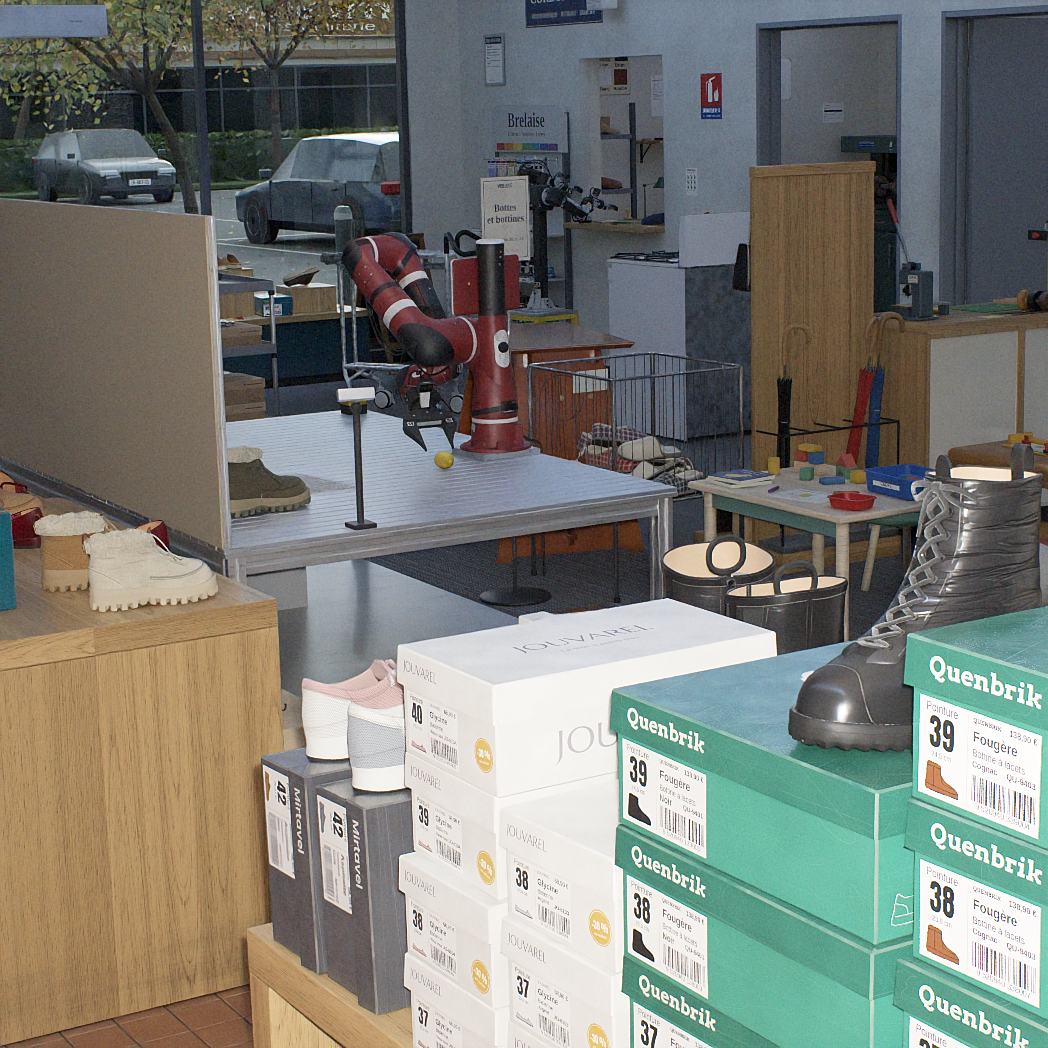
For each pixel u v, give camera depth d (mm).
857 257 8084
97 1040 4095
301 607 6578
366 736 2286
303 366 13503
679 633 2149
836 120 16317
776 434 7853
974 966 1458
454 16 14441
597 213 13518
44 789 4034
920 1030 1506
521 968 1981
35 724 4005
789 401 7797
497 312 6148
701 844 1709
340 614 6476
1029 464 1713
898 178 10906
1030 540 1671
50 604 4231
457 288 6106
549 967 1931
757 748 1623
